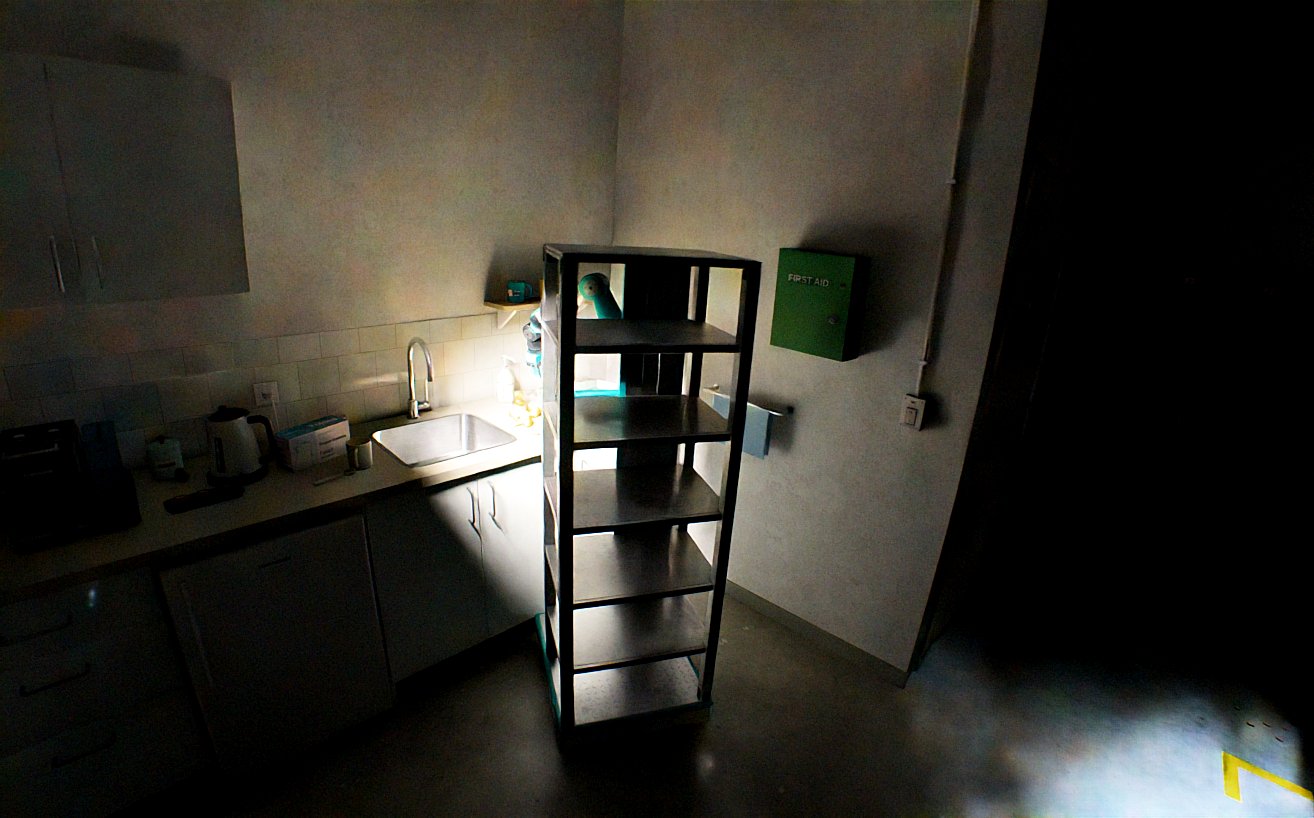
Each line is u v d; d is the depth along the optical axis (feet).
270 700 5.299
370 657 6.051
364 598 5.849
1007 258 5.832
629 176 9.295
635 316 6.196
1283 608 8.075
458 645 7.071
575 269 4.598
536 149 8.301
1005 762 6.278
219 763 5.054
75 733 4.195
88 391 5.150
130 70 4.126
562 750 6.093
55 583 3.860
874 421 7.184
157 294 4.668
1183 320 8.017
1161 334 8.249
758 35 7.242
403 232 7.208
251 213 5.873
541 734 6.445
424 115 6.979
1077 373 9.188
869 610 7.660
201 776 5.230
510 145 7.979
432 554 6.492
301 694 5.533
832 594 8.035
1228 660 7.969
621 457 6.634
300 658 5.449
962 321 6.227
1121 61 8.976
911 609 7.224
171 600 4.472
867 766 6.237
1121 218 9.464
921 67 5.971
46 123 3.845
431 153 7.188
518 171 8.189
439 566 6.600
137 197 4.387
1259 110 7.876
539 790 5.734
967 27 5.566
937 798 5.830
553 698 6.448
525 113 8.004
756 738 6.596
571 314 4.704
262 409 6.443
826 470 7.784
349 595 5.713
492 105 7.608
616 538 6.824
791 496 8.249
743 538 8.998
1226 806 5.640
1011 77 5.394
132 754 4.546
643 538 6.868
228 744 5.068
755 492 8.684
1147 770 6.124
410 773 5.752
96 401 5.217
